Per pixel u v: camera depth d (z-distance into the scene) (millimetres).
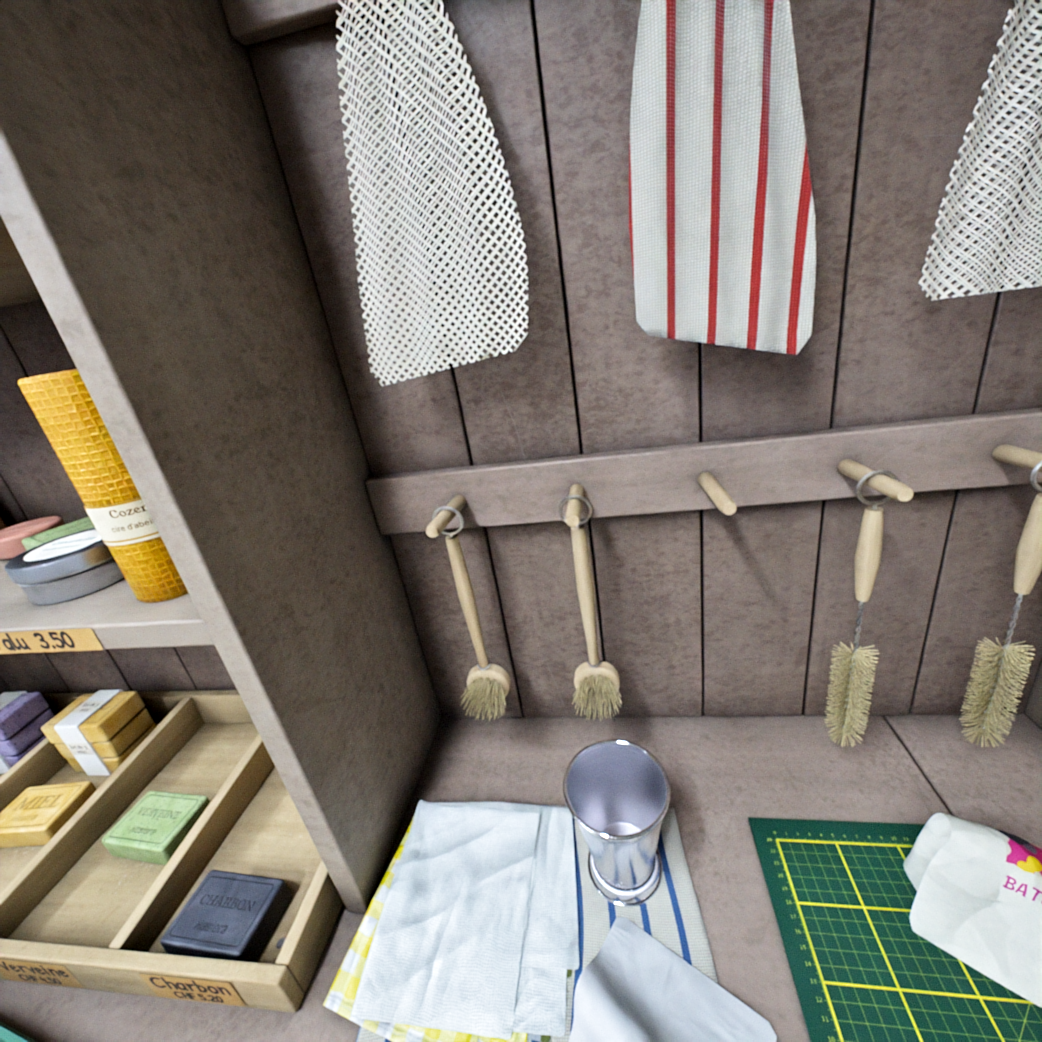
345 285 427
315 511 404
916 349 390
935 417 409
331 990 378
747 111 289
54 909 465
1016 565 383
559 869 437
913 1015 324
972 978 337
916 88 327
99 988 405
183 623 318
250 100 368
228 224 335
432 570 539
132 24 275
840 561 472
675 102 294
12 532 491
